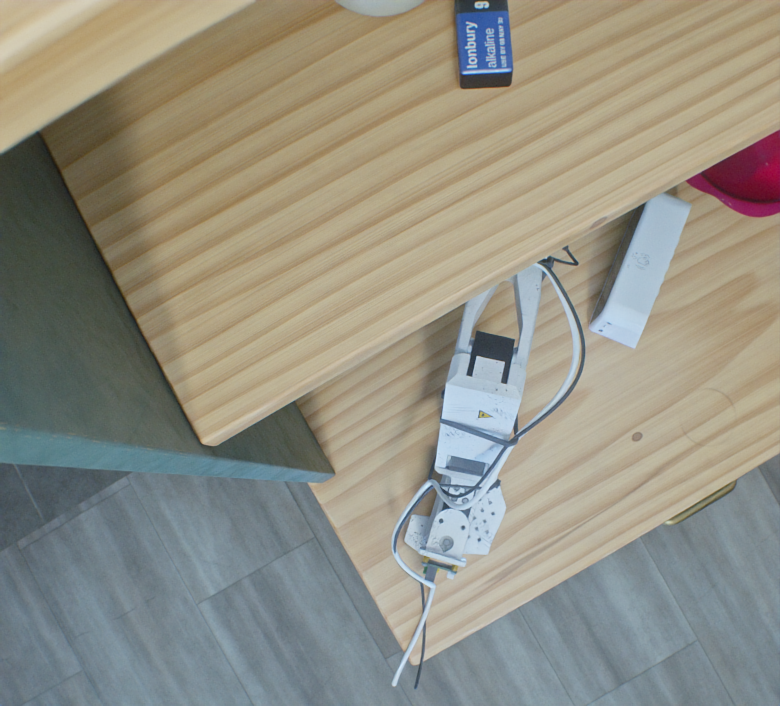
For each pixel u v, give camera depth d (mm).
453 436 588
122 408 293
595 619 1655
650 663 1651
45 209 326
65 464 256
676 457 767
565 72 374
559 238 372
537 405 769
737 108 373
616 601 1656
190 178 373
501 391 520
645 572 1658
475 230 371
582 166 372
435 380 771
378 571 765
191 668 1656
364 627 1657
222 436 374
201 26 111
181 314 371
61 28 97
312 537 1665
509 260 371
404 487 767
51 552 1667
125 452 284
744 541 1659
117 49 106
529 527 765
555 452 768
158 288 371
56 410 235
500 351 539
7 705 1655
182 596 1662
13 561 1667
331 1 376
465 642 1655
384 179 372
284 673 1655
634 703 1648
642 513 765
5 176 297
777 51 374
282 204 372
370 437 769
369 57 375
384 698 1652
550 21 375
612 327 721
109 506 1670
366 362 772
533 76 374
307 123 374
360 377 771
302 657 1656
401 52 375
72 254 331
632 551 1660
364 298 370
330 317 370
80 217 373
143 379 338
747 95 373
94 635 1660
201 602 1661
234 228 372
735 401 768
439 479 767
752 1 375
